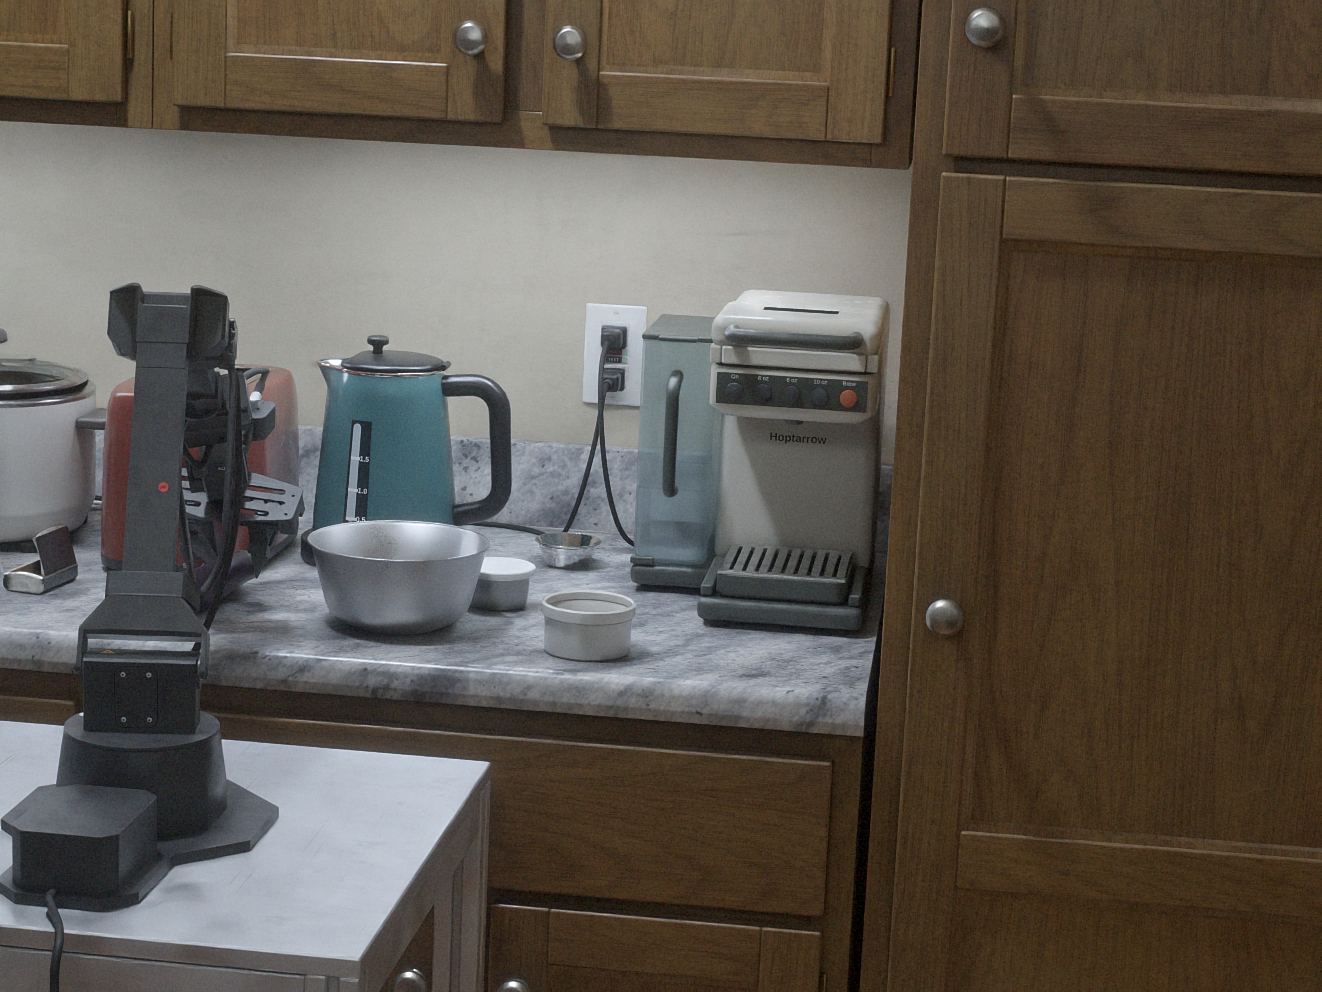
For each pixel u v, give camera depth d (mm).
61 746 2070
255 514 2590
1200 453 2306
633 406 3001
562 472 3004
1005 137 2268
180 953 1857
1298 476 2299
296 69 2643
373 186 2990
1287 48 2231
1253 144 2244
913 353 2335
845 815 2424
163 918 1899
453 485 2817
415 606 2482
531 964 2468
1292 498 2303
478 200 2978
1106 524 2328
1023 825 2389
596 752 2420
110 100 2673
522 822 2442
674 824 2424
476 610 2629
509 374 3012
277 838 2082
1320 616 2320
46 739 2310
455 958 2312
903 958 2421
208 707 2482
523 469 3009
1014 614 2354
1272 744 2347
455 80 2625
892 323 2946
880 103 2577
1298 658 2329
